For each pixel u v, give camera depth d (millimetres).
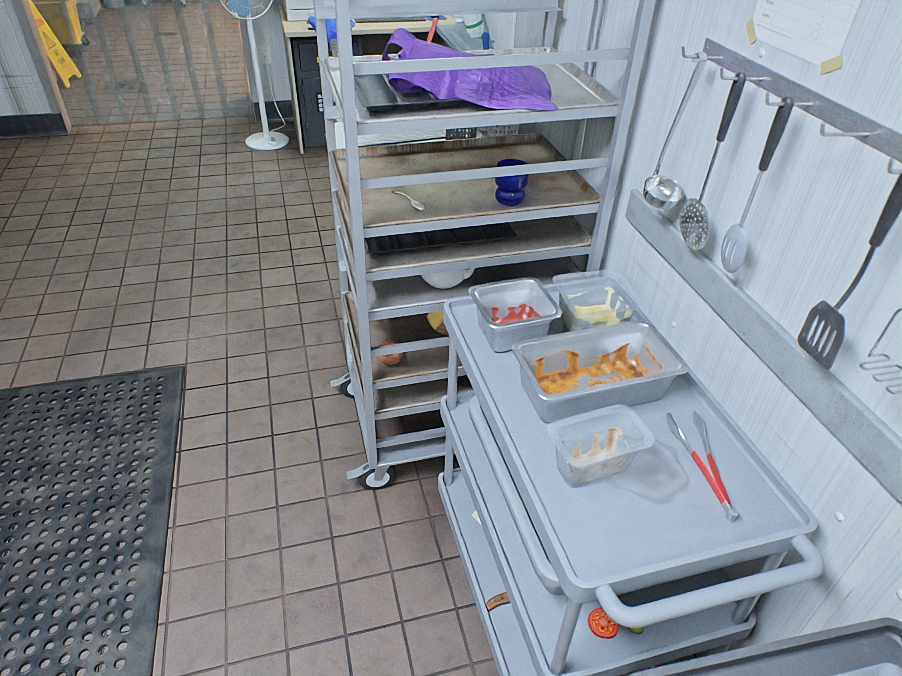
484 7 1768
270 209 3650
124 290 3017
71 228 3429
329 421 2415
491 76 1505
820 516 1166
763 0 1127
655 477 1209
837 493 1120
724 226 1306
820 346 1109
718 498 1164
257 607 1856
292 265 3225
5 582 1887
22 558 1946
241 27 4229
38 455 2259
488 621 1638
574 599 1040
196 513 2092
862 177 986
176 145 4274
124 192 3754
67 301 2940
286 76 4486
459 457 1649
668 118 1440
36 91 4168
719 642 1311
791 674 942
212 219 3545
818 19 1024
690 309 1458
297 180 3937
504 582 1405
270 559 1973
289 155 4209
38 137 4301
